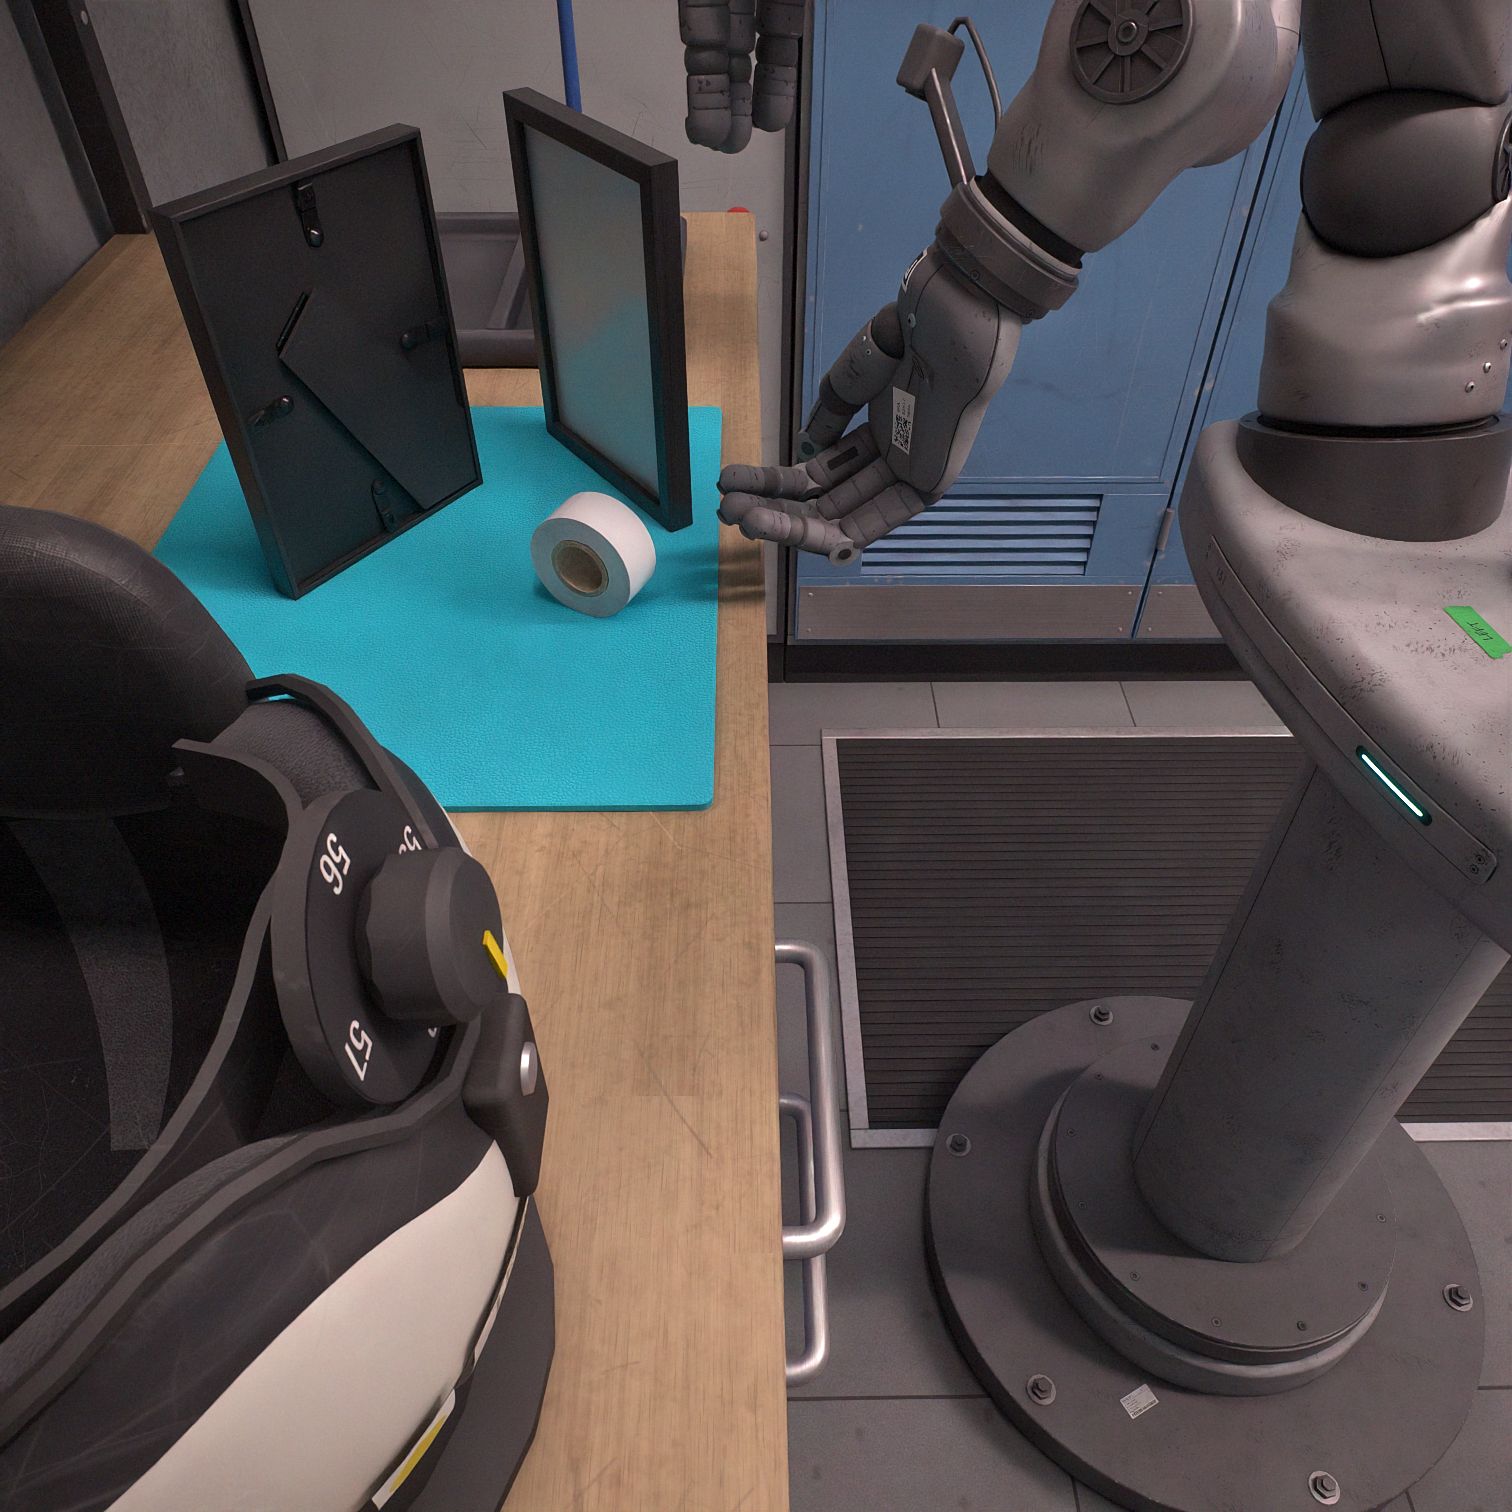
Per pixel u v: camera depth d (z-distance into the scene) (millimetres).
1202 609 1719
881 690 1862
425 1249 210
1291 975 832
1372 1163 1143
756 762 525
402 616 592
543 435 722
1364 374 689
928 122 1264
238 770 261
